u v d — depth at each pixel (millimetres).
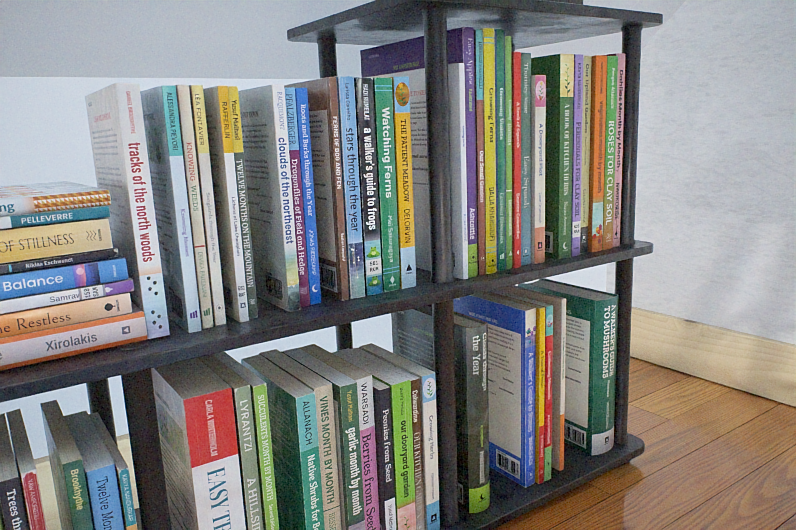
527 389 797
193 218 543
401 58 750
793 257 1065
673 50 1183
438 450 737
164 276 592
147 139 569
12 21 666
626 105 830
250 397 583
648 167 1262
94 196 495
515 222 739
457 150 680
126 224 533
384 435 676
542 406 811
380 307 620
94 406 724
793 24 1012
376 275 653
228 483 583
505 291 895
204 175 544
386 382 679
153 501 544
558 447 855
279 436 663
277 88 564
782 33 1027
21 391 454
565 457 894
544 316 789
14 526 486
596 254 808
